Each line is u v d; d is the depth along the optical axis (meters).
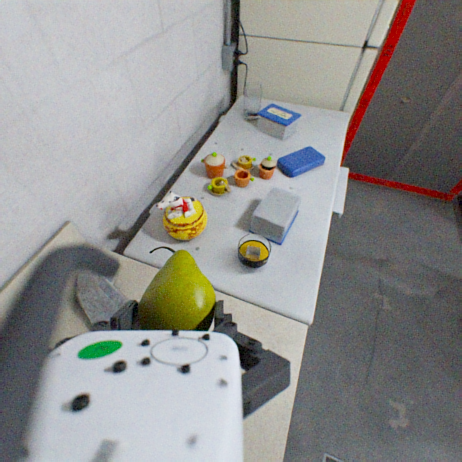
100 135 0.644
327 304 1.462
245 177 0.859
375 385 1.213
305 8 0.987
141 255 0.697
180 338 0.137
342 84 1.131
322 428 1.118
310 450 1.074
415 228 1.786
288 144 1.003
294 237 0.724
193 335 0.142
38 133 0.498
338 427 1.119
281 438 0.430
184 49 0.880
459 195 1.956
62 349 0.128
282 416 0.448
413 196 1.978
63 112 0.534
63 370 0.107
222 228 0.749
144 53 0.705
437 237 1.735
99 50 0.571
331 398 1.185
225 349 0.128
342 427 1.119
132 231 0.906
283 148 0.988
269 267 0.666
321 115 1.134
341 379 1.231
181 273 0.211
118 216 0.807
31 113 0.475
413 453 1.061
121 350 0.122
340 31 0.999
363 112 1.686
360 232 1.774
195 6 0.867
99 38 0.562
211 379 0.103
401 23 1.307
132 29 0.641
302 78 1.174
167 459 0.068
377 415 1.142
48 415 0.082
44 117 0.500
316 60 1.101
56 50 0.484
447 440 1.085
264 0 1.015
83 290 0.566
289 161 0.882
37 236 0.561
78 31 0.513
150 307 0.197
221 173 0.867
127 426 0.077
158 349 0.123
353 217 1.860
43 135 0.508
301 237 0.723
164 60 0.795
